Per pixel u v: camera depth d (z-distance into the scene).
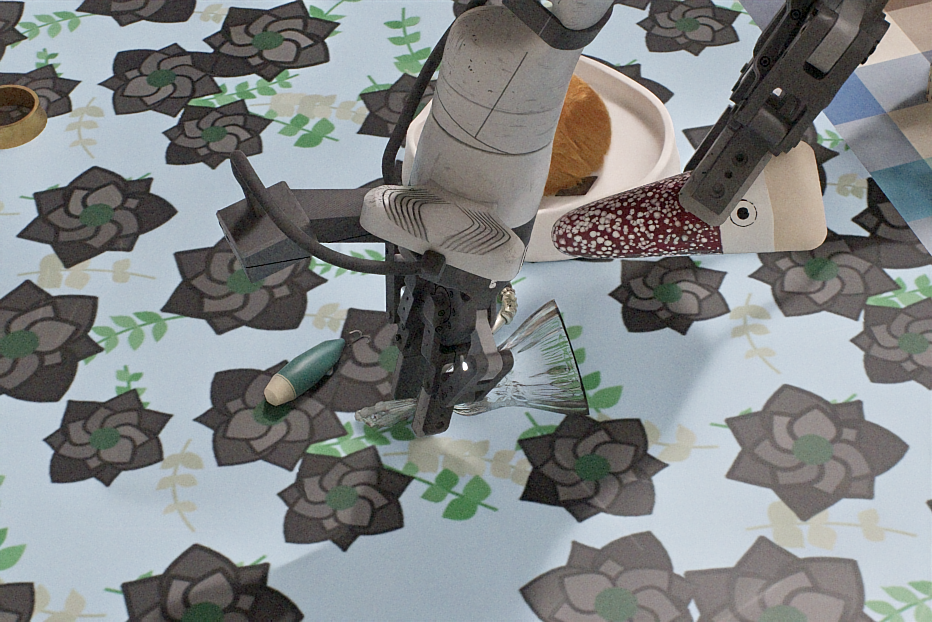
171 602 1.080
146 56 1.475
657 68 1.427
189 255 1.300
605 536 1.098
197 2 1.526
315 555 1.099
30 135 1.403
